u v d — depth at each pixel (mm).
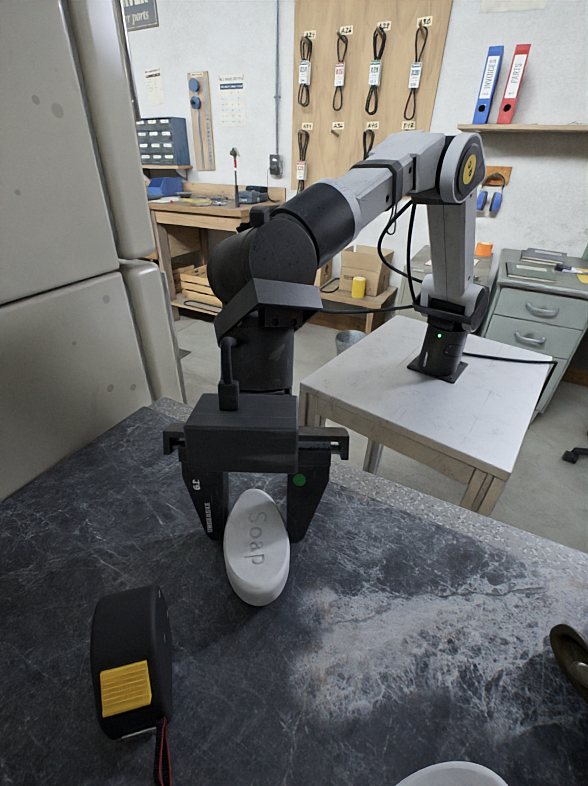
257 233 230
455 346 617
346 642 250
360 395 601
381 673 235
